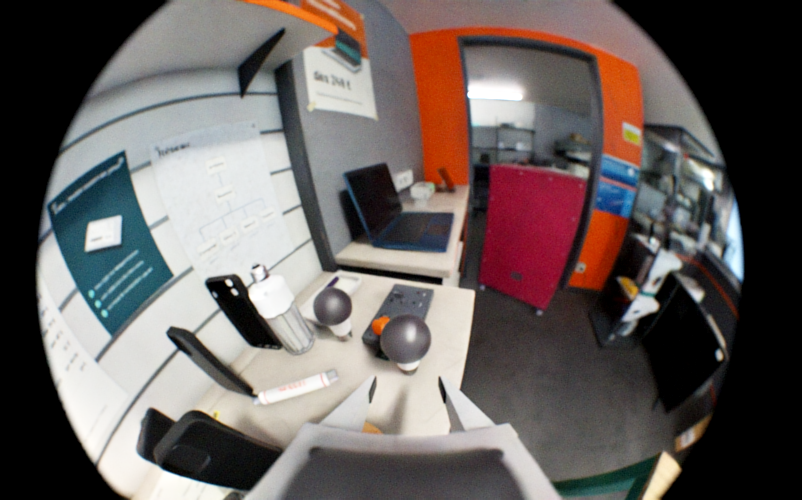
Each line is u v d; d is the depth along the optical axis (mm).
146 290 144
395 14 538
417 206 930
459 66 858
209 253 242
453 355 275
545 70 936
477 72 1419
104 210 66
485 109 2593
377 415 213
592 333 1025
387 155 838
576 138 2000
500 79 1499
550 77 1041
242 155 257
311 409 221
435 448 50
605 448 374
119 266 101
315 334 340
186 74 94
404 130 977
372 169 627
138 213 120
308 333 317
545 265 1151
